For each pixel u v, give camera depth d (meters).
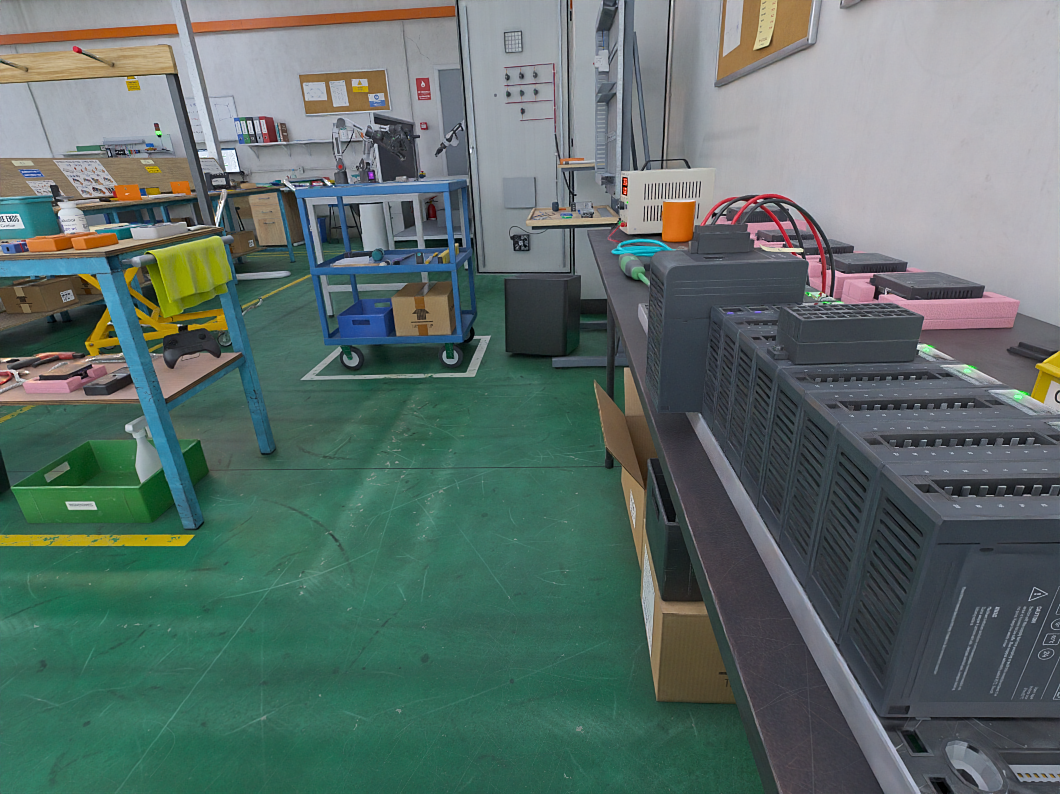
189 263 1.522
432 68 7.263
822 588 0.243
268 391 2.628
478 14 3.821
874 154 1.078
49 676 1.171
